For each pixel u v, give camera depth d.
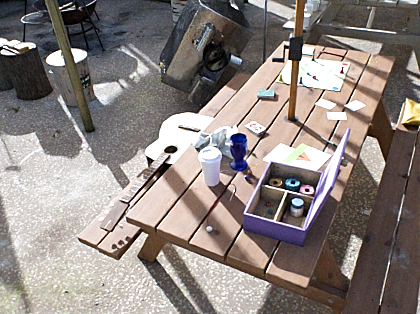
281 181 1.579
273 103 2.139
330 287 1.639
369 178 2.719
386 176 2.082
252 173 1.707
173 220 1.521
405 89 3.596
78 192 2.776
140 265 2.267
